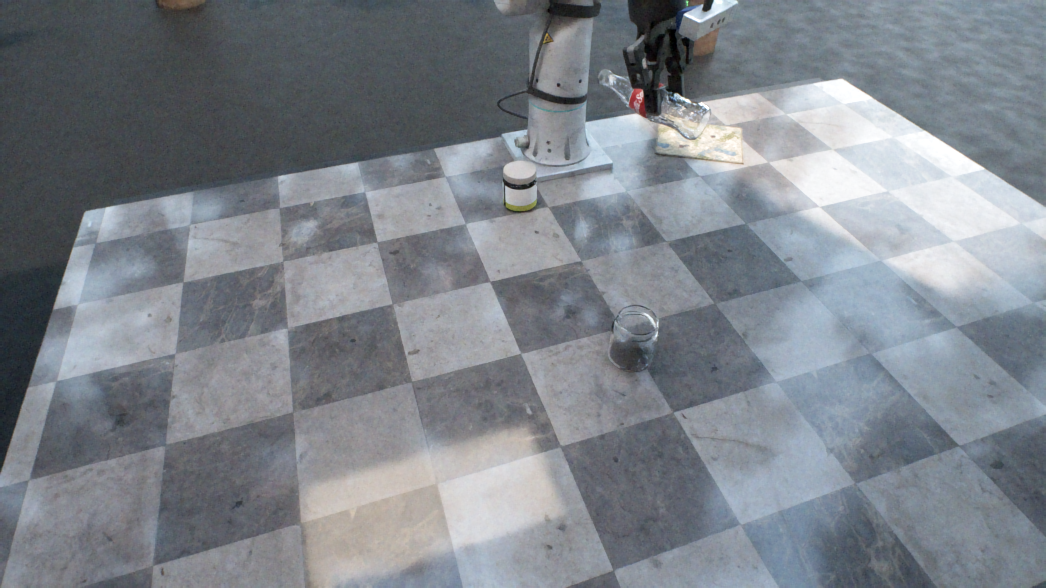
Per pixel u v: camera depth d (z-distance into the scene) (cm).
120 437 83.3
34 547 72.2
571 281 105.2
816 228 115.3
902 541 71.9
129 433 83.7
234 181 129.1
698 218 117.8
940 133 313.7
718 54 386.6
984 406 85.6
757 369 90.9
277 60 386.4
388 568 70.3
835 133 140.9
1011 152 300.1
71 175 292.4
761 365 91.4
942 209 119.3
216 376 90.8
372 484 78.0
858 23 424.3
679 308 100.3
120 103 346.5
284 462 80.3
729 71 368.4
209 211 121.0
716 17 71.5
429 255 110.5
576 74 116.6
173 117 333.3
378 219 118.5
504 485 77.7
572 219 117.9
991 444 81.2
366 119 328.8
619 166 131.3
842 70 368.9
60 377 90.9
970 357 92.1
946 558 70.3
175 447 82.1
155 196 125.5
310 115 332.8
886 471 78.5
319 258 110.2
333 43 405.1
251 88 357.9
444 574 69.7
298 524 74.2
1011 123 321.2
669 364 91.8
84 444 82.5
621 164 131.9
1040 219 116.8
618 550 71.6
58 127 327.2
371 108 337.9
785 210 119.4
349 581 69.2
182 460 80.6
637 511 75.0
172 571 70.1
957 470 78.5
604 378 90.0
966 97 342.9
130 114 336.6
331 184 127.4
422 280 105.7
